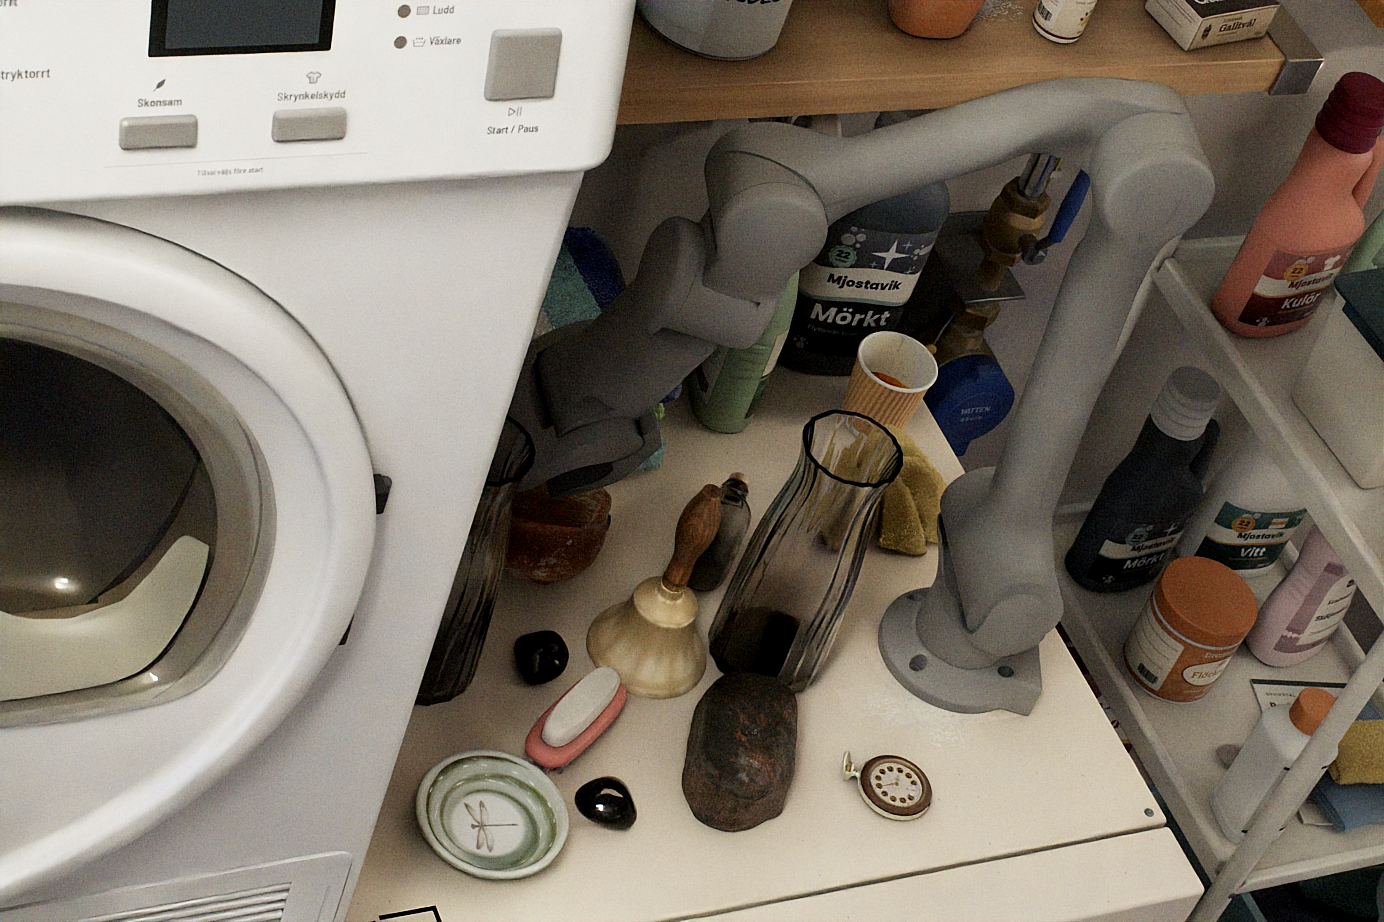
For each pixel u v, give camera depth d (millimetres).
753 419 2095
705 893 1782
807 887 1807
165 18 1049
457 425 1292
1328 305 2501
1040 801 1912
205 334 1153
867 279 2077
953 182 2350
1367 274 2325
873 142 1628
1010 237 2301
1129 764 1958
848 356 2135
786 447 2084
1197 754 2572
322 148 1109
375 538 1330
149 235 1133
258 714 1365
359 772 1472
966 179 2354
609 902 1756
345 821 1501
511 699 1847
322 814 1488
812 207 1617
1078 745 1958
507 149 1147
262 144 1096
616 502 1997
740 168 1629
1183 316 2440
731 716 1812
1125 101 1637
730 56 1801
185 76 1066
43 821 1382
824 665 1944
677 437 2059
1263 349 2432
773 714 1830
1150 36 1960
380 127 1116
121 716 1350
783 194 1610
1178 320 2627
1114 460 2764
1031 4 1947
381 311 1215
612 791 1786
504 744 1820
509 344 1263
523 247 1219
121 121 1063
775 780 1802
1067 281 1728
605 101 1157
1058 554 2704
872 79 1837
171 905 1495
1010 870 1862
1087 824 1910
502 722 1832
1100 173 1642
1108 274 1695
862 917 1802
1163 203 1638
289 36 1075
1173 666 2572
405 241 1188
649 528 1988
